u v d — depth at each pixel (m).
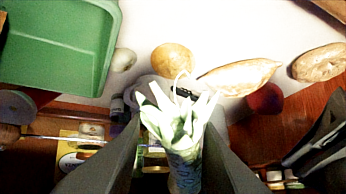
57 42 0.280
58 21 0.247
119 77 0.380
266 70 0.322
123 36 0.280
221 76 0.340
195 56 0.327
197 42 0.296
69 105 0.471
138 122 0.119
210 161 0.118
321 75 0.344
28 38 0.265
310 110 0.417
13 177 0.617
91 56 0.303
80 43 0.286
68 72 0.283
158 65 0.305
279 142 0.482
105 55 0.207
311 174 0.224
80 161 0.632
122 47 0.302
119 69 0.297
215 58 0.333
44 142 0.678
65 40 0.279
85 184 0.073
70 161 0.620
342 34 0.283
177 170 0.137
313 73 0.344
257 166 0.468
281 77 0.392
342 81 0.364
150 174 0.814
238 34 0.282
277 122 0.492
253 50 0.315
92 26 0.257
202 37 0.286
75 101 0.471
